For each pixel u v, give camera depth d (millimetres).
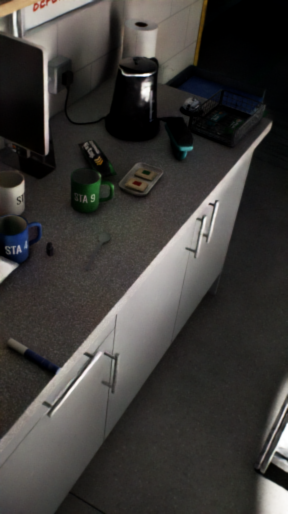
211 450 2059
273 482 1990
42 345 1199
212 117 1959
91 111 1965
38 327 1234
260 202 3233
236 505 1916
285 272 2811
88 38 1930
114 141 1833
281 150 3685
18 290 1309
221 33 5119
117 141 1834
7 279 1332
